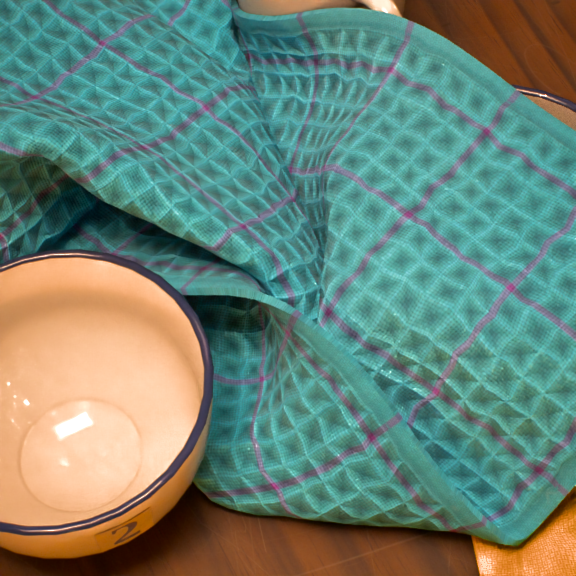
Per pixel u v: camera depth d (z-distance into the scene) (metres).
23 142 0.496
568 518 0.521
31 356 0.546
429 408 0.510
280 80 0.597
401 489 0.502
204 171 0.527
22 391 0.545
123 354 0.545
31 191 0.528
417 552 0.522
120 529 0.485
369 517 0.513
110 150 0.504
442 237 0.511
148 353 0.541
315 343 0.499
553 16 0.629
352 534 0.527
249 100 0.569
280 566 0.523
